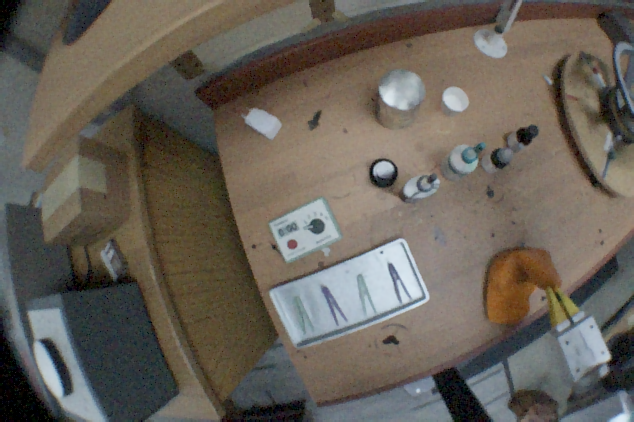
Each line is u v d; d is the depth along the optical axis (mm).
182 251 397
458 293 438
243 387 1163
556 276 363
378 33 486
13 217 158
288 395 1162
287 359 1211
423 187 374
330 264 451
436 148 488
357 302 437
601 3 551
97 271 283
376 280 444
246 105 509
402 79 444
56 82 85
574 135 458
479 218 463
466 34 542
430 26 509
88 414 99
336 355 418
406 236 459
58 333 119
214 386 293
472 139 491
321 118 500
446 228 461
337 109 504
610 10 530
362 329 428
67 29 90
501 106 506
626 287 1223
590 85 472
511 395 1126
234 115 505
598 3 552
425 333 425
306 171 482
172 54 99
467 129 495
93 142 243
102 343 161
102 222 249
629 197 433
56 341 117
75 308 146
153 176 378
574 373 219
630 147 442
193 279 395
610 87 445
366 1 409
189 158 533
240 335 454
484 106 505
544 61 533
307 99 509
